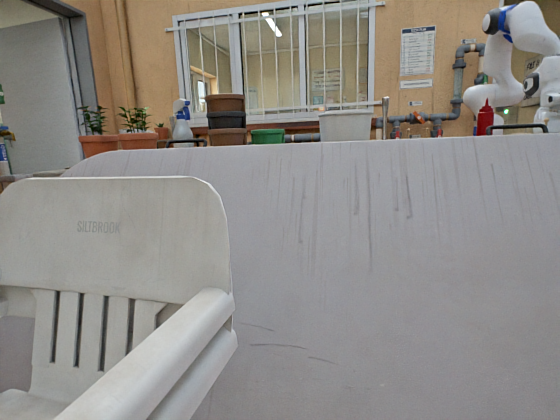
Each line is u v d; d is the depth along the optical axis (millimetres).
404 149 961
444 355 748
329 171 981
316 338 814
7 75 3272
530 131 4294
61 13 2903
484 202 860
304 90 2939
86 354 534
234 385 809
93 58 3077
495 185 871
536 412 679
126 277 525
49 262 569
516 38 1339
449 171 910
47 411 519
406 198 904
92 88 3088
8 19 3398
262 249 929
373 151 978
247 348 836
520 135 909
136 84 3254
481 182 881
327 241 901
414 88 2755
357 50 2755
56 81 3114
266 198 988
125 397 279
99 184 553
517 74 4632
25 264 581
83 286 546
